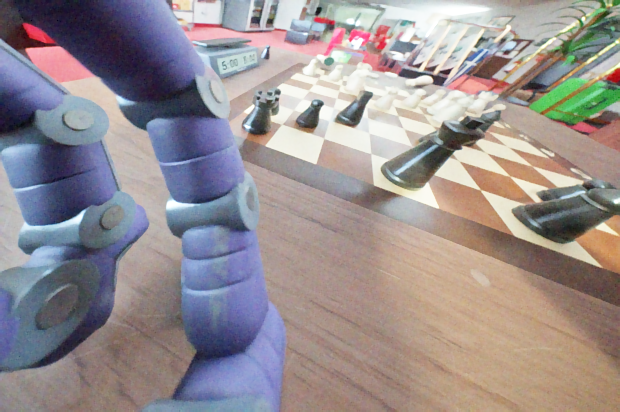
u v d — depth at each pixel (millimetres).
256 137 196
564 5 4995
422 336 86
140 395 62
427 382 75
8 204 104
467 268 117
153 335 73
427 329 89
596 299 114
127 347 70
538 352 88
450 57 2068
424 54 2072
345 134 234
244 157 168
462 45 1972
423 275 109
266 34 6424
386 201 152
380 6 12305
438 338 87
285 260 103
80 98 63
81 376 63
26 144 53
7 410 56
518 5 6450
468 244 131
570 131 414
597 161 296
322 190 150
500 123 378
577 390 80
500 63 5755
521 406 74
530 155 272
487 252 128
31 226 55
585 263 134
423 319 92
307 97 320
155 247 98
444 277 110
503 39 6378
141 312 78
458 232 138
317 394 68
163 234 104
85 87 225
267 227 117
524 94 2397
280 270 99
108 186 63
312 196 144
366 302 93
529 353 87
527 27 5731
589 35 1497
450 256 121
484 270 117
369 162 192
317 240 116
